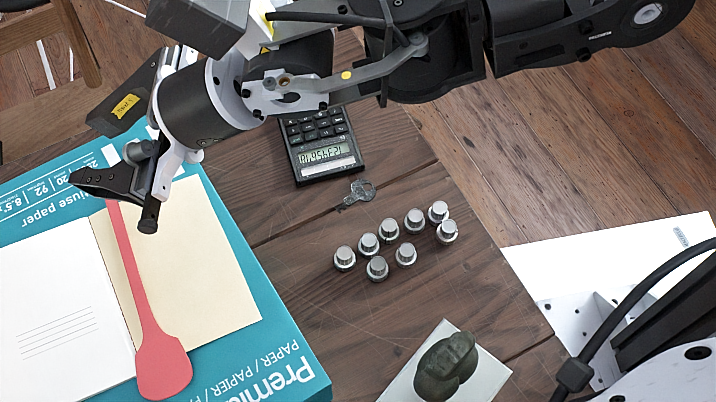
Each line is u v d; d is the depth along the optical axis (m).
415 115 1.606
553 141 1.578
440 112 1.611
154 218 0.462
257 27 0.403
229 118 0.454
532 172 1.543
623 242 0.953
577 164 1.552
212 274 0.577
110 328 0.553
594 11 0.403
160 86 0.475
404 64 0.432
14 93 1.626
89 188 0.534
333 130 0.703
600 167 1.549
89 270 0.574
